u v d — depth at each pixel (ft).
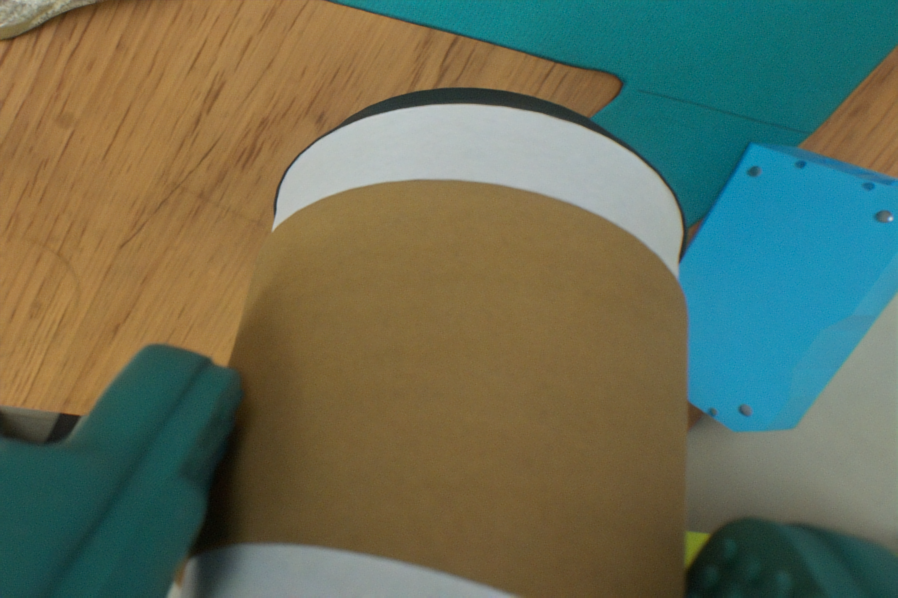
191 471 0.216
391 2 0.891
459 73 0.958
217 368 0.259
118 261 0.976
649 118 1.040
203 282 1.018
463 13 0.916
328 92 0.932
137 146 0.911
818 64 1.061
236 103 0.913
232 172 0.953
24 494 0.180
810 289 0.990
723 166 1.108
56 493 0.181
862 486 1.144
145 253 0.979
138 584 0.165
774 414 1.013
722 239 1.098
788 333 1.008
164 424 0.219
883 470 1.128
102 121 0.888
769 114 1.082
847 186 0.963
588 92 1.011
